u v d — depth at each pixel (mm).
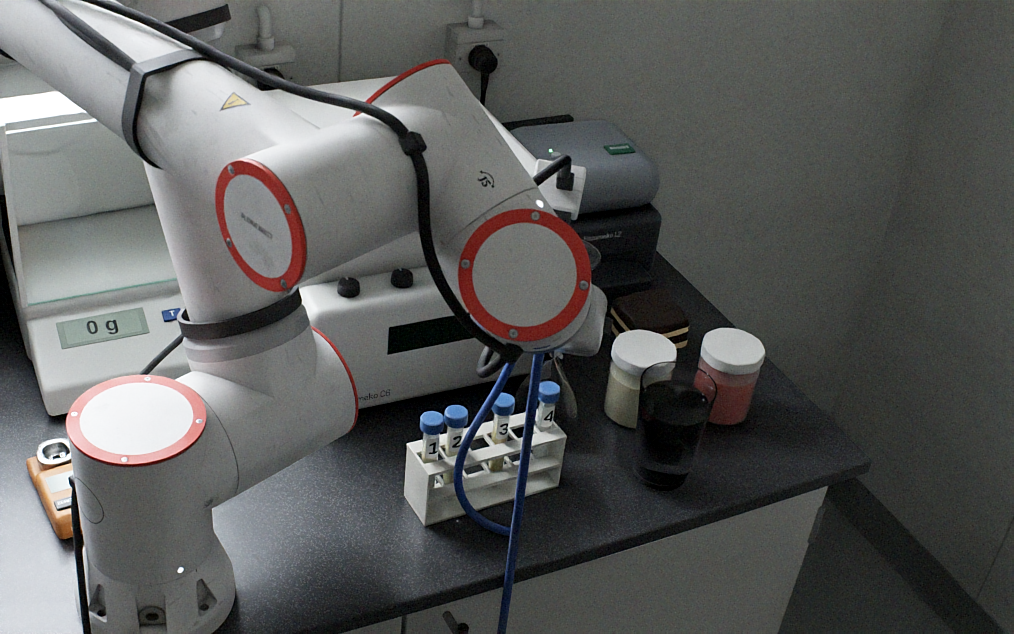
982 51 2080
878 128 2225
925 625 2388
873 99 2179
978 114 2117
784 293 2355
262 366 1079
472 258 750
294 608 1143
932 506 2394
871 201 2326
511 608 1325
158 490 1000
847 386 2578
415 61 1732
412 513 1264
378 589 1173
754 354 1391
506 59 1797
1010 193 2083
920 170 2275
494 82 1809
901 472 2464
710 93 2002
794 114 2111
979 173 2141
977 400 2238
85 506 1024
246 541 1209
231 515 1237
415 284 1341
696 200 2118
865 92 2160
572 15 1805
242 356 1073
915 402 2394
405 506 1272
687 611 1486
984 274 2172
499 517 1270
